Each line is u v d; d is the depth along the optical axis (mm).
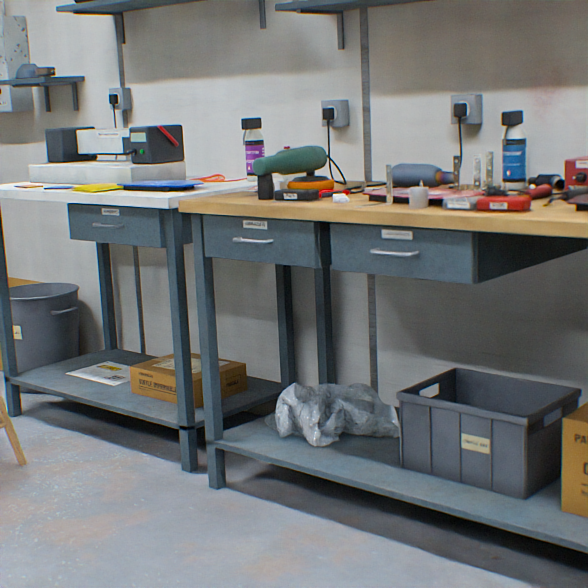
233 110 3635
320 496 3037
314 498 3024
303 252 2675
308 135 3420
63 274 4533
